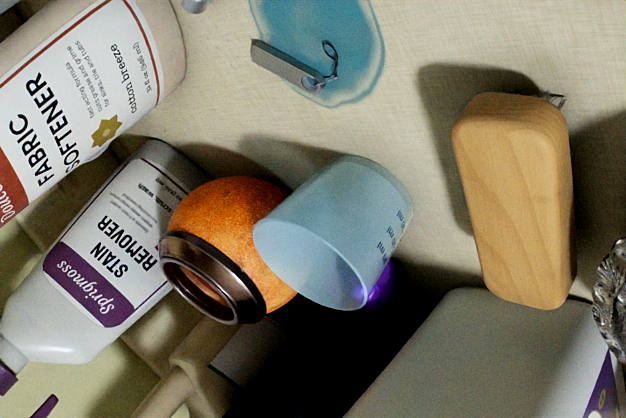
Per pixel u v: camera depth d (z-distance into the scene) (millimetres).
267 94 322
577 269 281
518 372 273
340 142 317
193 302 378
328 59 276
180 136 408
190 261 332
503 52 220
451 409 272
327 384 345
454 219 310
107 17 280
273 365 367
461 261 332
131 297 381
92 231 383
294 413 334
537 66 215
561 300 249
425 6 225
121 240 386
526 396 259
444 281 356
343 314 375
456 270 341
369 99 281
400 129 285
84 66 276
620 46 187
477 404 268
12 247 450
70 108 279
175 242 338
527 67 218
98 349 370
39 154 276
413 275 370
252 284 334
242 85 328
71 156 298
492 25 214
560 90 217
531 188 213
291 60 287
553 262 234
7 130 255
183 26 318
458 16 219
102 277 375
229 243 331
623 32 182
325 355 356
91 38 275
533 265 242
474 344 300
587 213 252
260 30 286
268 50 288
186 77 352
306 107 312
